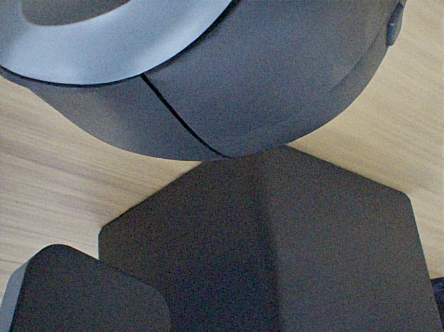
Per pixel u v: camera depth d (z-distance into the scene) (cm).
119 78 9.0
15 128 20.8
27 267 9.9
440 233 30.6
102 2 9.3
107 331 10.1
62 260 10.2
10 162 22.3
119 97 9.6
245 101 10.9
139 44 8.7
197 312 21.7
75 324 9.8
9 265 28.6
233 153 14.2
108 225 26.3
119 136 11.8
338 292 21.6
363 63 13.0
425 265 25.5
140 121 10.7
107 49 8.7
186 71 9.2
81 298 10.1
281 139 14.3
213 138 12.2
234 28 9.0
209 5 8.7
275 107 11.8
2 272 29.1
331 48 11.1
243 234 21.1
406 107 22.1
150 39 8.7
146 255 24.1
